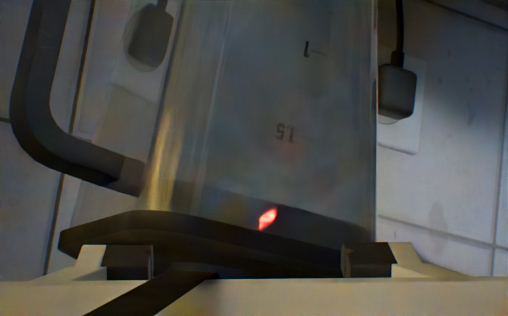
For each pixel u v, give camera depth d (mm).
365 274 226
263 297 181
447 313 175
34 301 180
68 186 830
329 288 185
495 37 1049
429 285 187
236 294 183
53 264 816
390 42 990
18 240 807
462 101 1019
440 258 982
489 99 1035
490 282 188
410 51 999
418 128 977
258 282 189
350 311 176
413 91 950
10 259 802
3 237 802
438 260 981
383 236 957
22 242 808
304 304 179
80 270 221
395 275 225
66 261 821
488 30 1046
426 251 976
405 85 947
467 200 1006
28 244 810
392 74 942
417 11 1010
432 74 1007
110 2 868
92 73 852
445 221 991
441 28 1020
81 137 841
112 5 868
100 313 143
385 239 958
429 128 997
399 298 181
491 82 1039
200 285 186
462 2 1036
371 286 186
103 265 225
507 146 1037
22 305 178
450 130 1008
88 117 846
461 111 1017
